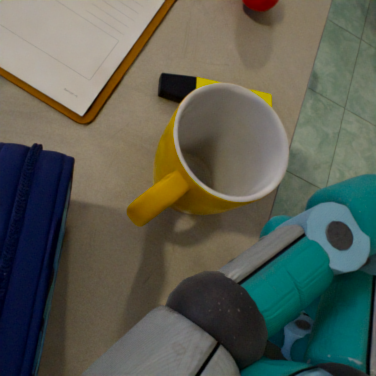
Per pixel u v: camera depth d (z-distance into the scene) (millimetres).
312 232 79
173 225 326
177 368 58
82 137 323
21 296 158
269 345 448
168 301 75
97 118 332
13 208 167
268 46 411
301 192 1296
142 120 344
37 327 157
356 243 81
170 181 226
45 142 313
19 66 319
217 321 66
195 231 330
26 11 335
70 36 341
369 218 82
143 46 363
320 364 70
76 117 323
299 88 408
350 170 1384
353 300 83
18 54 322
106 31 353
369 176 92
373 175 92
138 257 310
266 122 261
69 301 286
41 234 167
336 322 78
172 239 322
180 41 379
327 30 1545
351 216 83
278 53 413
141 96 350
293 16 435
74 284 290
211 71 381
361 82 1522
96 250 302
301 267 75
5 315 155
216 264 327
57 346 275
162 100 355
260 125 268
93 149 323
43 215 169
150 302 303
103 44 348
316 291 76
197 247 327
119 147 330
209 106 272
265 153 270
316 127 1392
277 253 76
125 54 352
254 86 391
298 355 129
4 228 163
